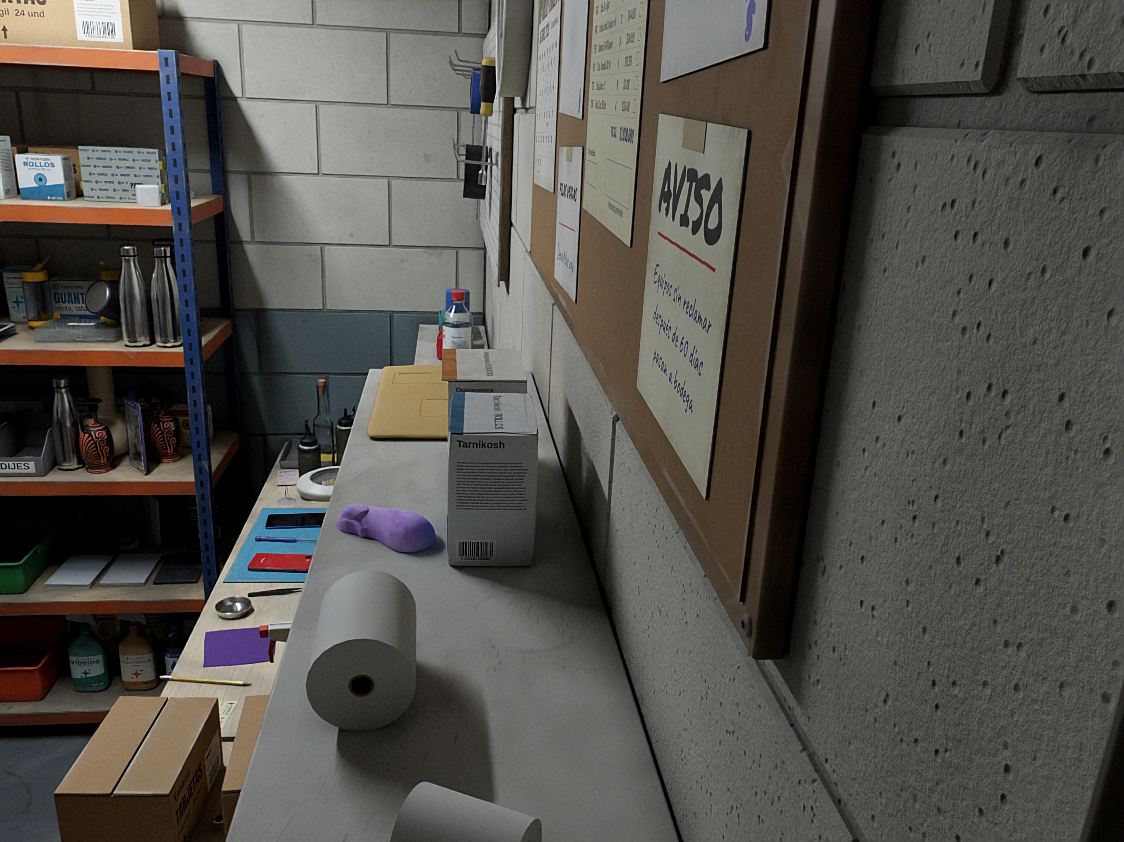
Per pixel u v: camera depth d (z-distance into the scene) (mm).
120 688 2735
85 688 2702
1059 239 176
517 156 1549
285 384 2818
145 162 2283
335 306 2760
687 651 443
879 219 249
